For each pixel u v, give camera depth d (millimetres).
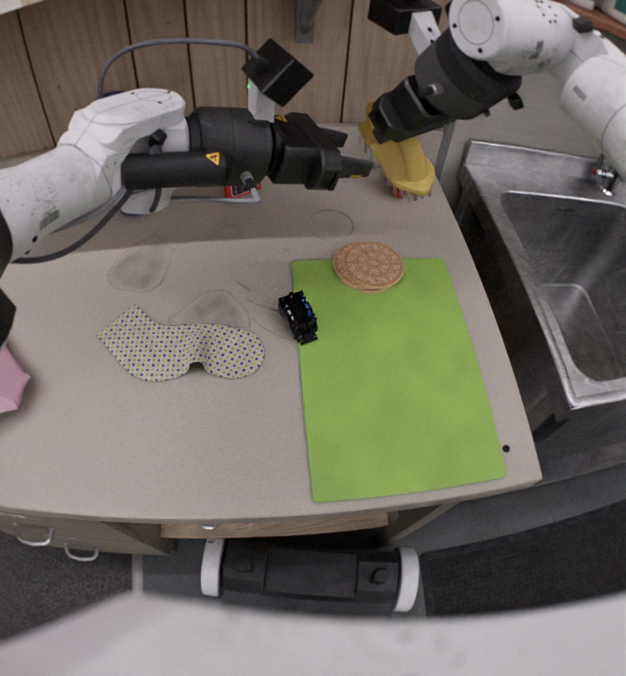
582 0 476
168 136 387
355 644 57
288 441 574
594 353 1000
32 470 527
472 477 546
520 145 867
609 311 1015
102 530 805
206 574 1060
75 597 1132
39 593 1119
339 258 735
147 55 663
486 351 659
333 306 692
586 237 978
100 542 976
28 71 631
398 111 440
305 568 1082
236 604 1036
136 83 708
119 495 521
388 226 801
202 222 792
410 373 632
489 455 563
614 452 1249
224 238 770
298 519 543
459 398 611
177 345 644
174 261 739
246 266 736
